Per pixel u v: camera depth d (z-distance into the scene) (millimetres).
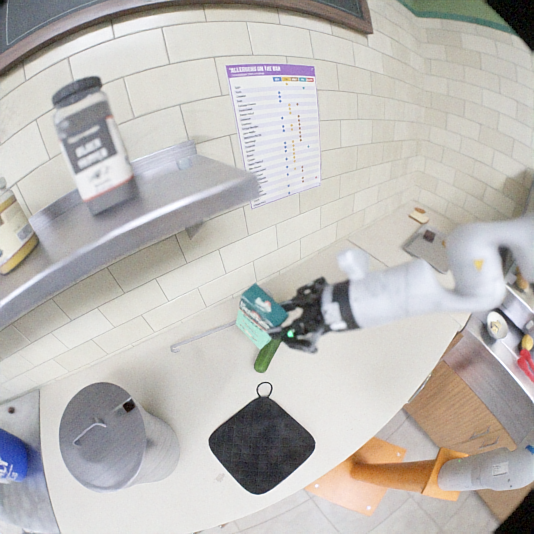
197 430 460
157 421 404
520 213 452
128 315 610
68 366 582
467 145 605
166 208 231
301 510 694
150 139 391
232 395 526
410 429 880
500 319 416
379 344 549
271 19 301
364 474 630
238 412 480
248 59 363
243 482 342
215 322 717
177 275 623
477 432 411
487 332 434
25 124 219
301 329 335
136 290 580
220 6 244
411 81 577
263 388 529
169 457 356
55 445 384
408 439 837
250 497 317
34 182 298
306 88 460
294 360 574
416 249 802
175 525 256
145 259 545
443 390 634
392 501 568
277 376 548
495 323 413
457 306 162
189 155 442
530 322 295
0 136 192
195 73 343
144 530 231
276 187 611
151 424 339
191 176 304
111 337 619
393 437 886
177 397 536
